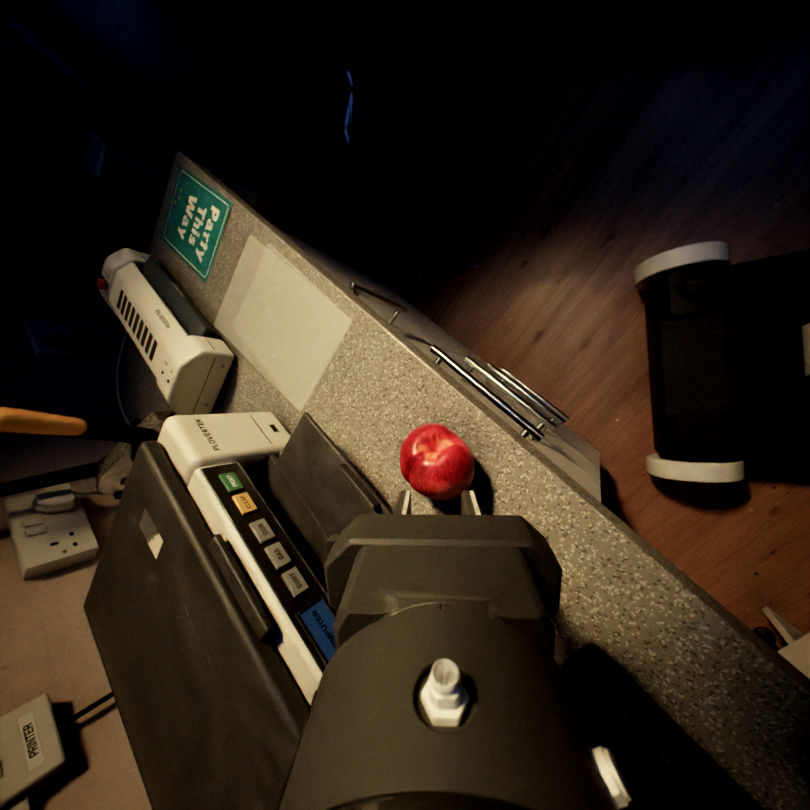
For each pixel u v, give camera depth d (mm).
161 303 551
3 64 1941
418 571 142
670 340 822
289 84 1042
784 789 231
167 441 366
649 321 884
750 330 765
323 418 449
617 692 269
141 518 354
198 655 301
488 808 59
